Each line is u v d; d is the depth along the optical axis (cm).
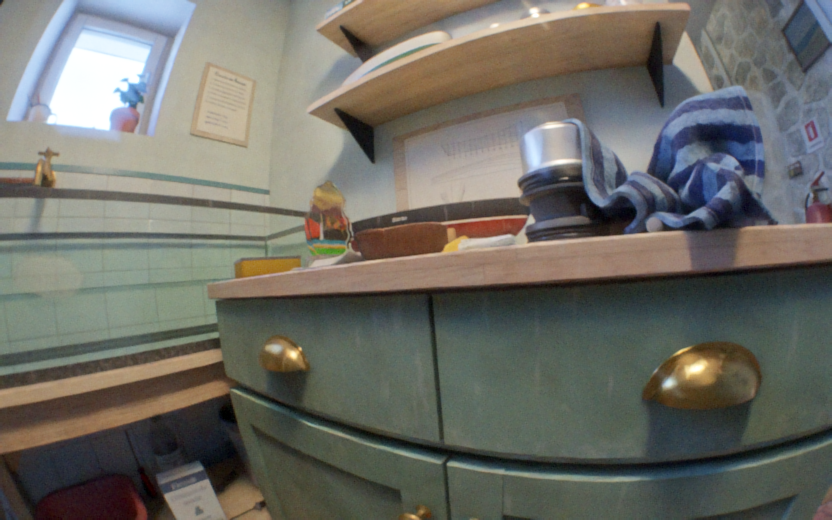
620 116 51.2
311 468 35.2
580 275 17.8
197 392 43.6
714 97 16.7
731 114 15.6
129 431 48.9
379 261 24.9
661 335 16.2
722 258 13.2
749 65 73.9
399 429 26.3
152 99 70.7
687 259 14.4
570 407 19.2
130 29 49.2
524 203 29.0
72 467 28.0
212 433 74.3
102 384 25.5
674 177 20.6
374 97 64.1
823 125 37.5
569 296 19.1
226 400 82.0
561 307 19.4
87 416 22.7
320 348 30.4
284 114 101.0
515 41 45.3
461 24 65.7
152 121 65.5
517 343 21.0
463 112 67.9
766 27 45.0
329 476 33.5
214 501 45.8
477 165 66.2
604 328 18.1
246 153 95.1
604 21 35.7
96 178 45.2
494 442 22.0
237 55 84.0
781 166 77.8
